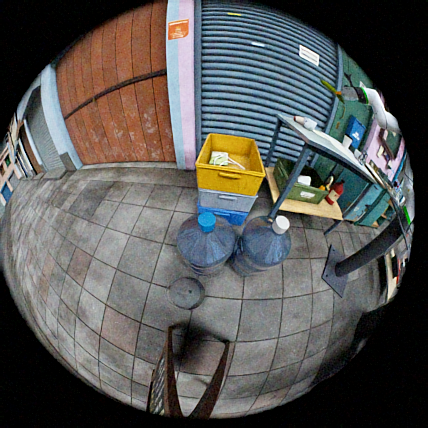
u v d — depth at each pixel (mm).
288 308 583
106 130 1210
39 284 391
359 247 735
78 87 586
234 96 853
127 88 806
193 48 488
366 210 665
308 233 936
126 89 814
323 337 315
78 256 760
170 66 594
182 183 1305
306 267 750
